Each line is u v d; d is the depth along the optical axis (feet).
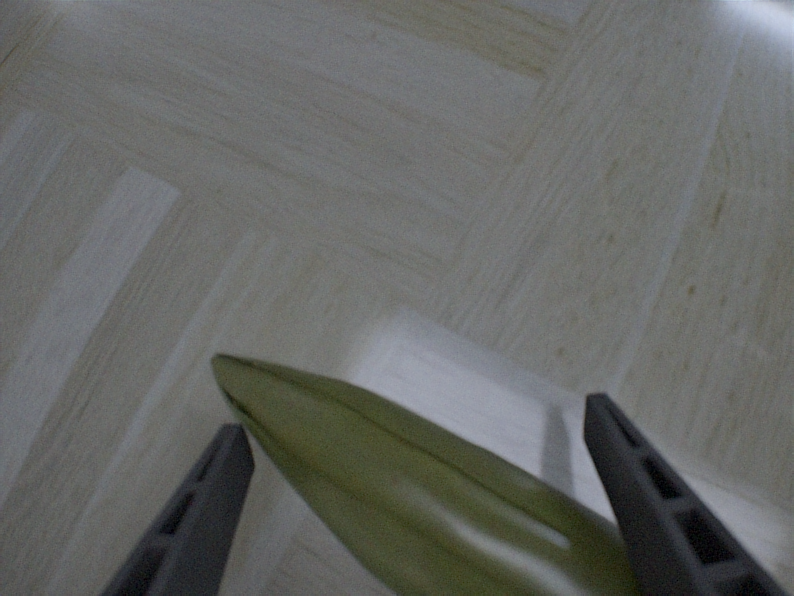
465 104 0.461
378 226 0.433
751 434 0.357
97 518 0.381
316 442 0.302
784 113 0.433
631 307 0.395
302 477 0.302
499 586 0.247
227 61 0.503
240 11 0.524
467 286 0.411
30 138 0.505
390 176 0.446
